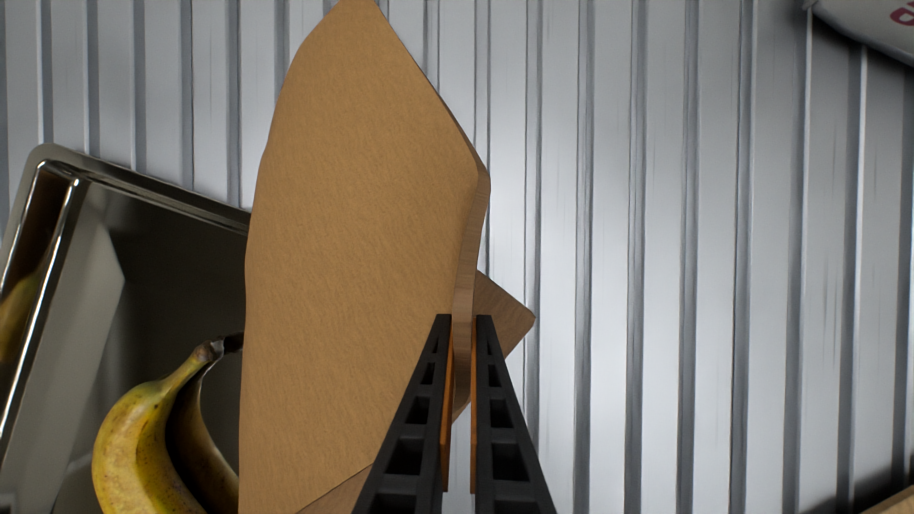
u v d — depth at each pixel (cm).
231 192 24.9
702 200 23.2
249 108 24.4
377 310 13.2
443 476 6.8
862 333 23.0
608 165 23.4
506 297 21.0
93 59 25.3
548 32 23.4
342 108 15.9
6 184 25.8
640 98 23.8
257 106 24.4
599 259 23.6
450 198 11.3
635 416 24.3
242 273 24.6
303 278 15.2
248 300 17.5
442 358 7.9
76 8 24.8
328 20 19.1
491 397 6.9
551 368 23.9
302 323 14.9
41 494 25.4
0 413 25.4
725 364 23.4
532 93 24.7
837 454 24.1
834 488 23.3
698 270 23.3
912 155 22.8
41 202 23.9
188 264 24.7
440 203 11.7
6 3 25.0
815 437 23.3
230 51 24.7
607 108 23.4
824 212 22.9
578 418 25.1
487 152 24.2
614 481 23.9
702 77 23.1
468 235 8.4
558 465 24.0
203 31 24.4
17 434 25.6
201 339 24.5
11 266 23.6
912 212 22.8
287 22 25.3
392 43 15.1
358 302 13.7
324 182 15.5
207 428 24.6
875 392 23.0
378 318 13.1
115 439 21.7
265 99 24.3
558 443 24.0
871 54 22.6
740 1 24.0
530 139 24.8
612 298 23.6
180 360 24.6
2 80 25.6
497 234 23.8
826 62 22.7
